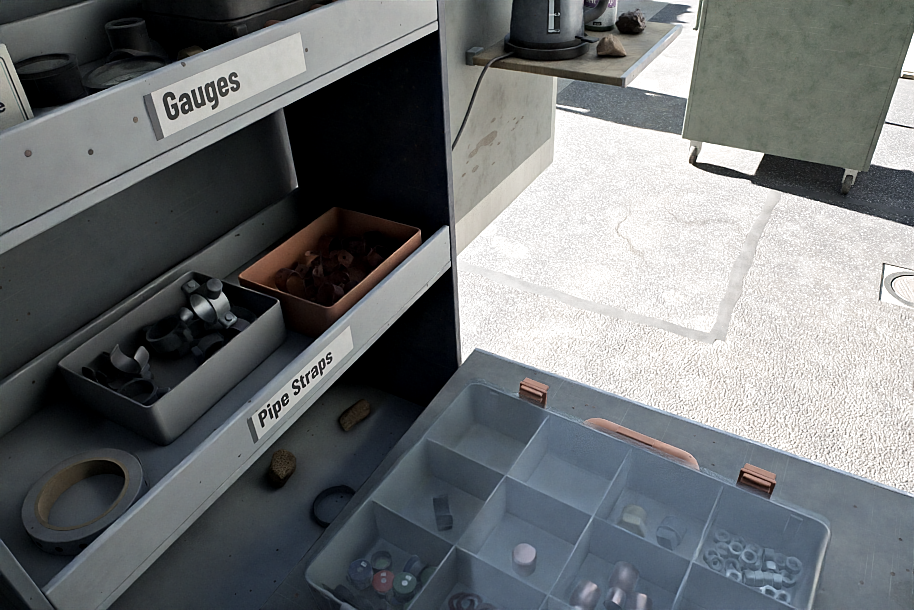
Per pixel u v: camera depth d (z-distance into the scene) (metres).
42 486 0.570
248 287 0.753
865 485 0.744
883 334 2.162
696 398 1.968
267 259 0.791
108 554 0.496
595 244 2.647
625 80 1.293
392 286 0.752
